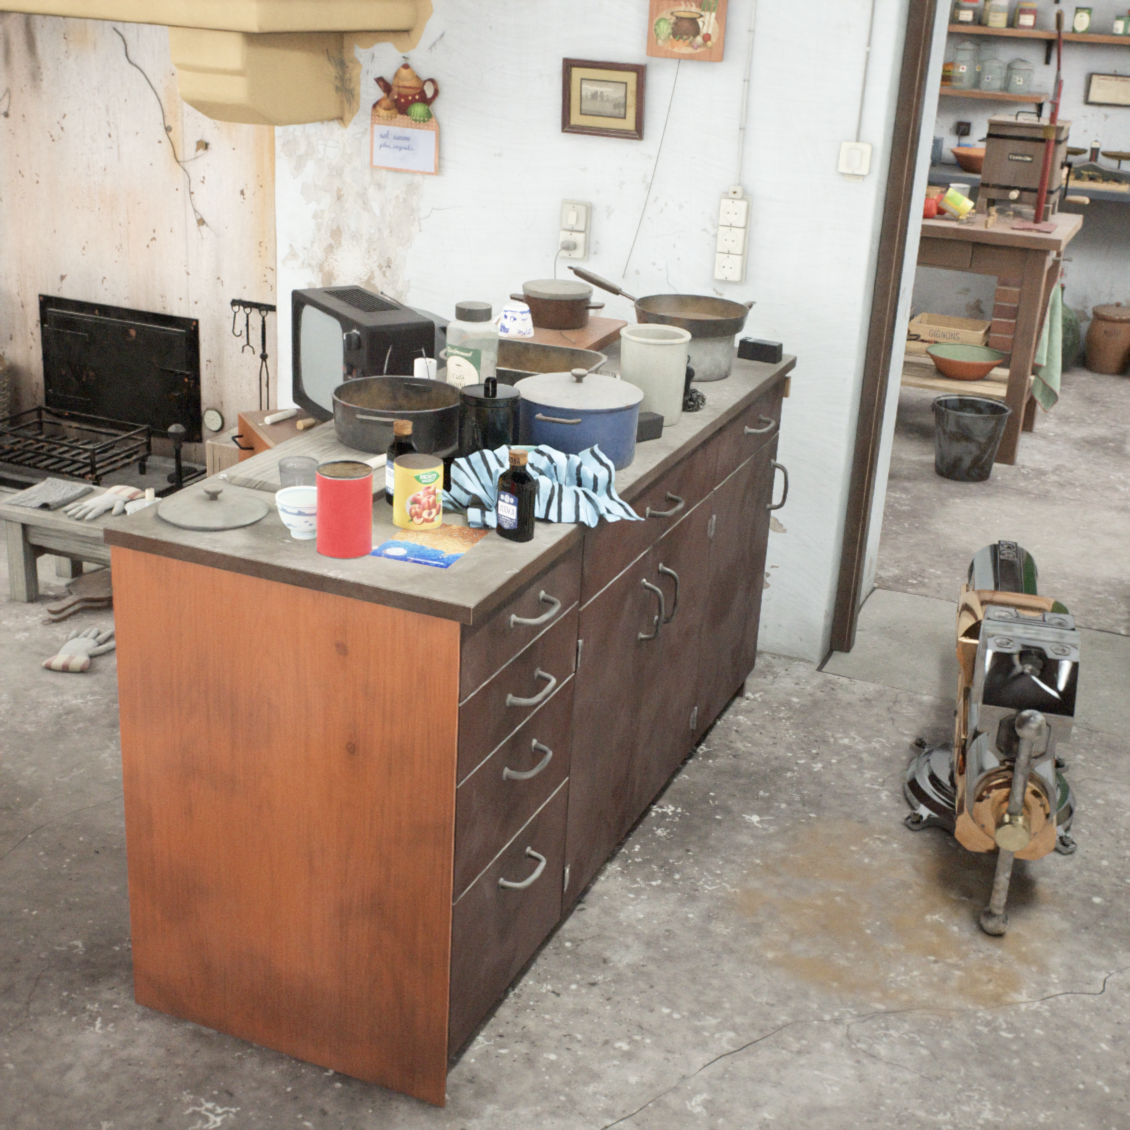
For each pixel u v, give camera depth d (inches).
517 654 99.35
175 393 215.62
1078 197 238.33
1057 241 223.74
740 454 138.83
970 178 283.16
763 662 168.18
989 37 291.61
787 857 132.58
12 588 172.59
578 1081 105.47
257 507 100.20
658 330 125.17
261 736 98.46
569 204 162.34
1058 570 197.97
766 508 150.88
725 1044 109.82
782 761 148.08
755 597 153.78
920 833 137.30
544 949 118.95
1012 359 232.60
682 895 126.56
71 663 157.43
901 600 186.25
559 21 157.57
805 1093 105.59
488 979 105.35
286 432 151.82
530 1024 110.69
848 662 169.64
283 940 103.20
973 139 298.26
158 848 104.93
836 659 170.28
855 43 147.39
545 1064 106.88
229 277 207.27
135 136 206.02
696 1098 104.54
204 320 210.90
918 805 139.67
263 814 100.43
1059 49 218.15
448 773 93.81
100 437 223.89
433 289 172.16
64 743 144.18
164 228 208.76
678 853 132.28
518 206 165.38
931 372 248.37
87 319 217.40
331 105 167.21
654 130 157.38
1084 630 181.02
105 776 139.15
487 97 162.86
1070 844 135.08
